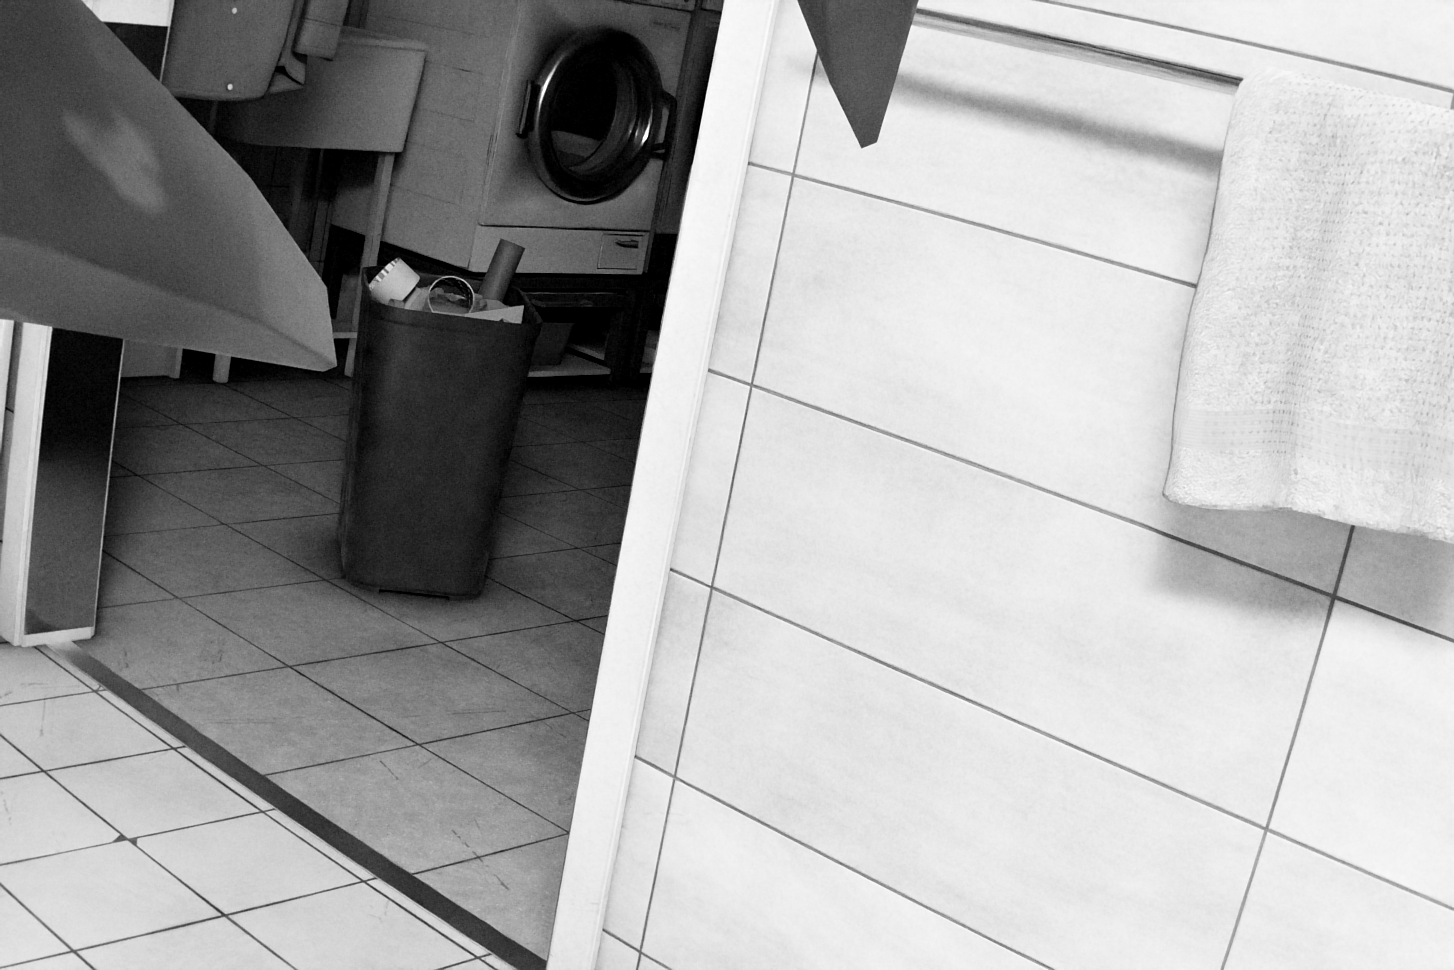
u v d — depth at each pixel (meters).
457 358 3.210
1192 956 1.584
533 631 3.291
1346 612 1.479
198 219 0.164
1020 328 1.652
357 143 4.581
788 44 1.785
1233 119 1.402
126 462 3.766
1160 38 1.543
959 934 1.735
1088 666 1.633
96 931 2.045
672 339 1.886
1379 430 1.360
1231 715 1.549
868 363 1.756
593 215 5.004
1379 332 1.347
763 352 1.831
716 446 1.876
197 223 0.163
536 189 4.826
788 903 1.861
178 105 0.170
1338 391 1.358
